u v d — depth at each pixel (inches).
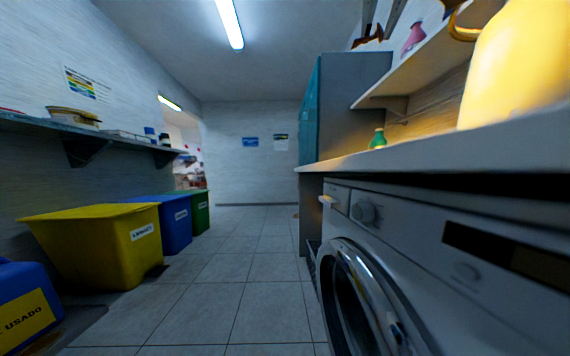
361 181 11.86
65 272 31.45
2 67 27.99
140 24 48.43
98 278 32.21
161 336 24.27
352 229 13.64
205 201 66.79
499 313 4.41
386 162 5.76
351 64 35.43
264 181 113.22
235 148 107.59
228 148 107.57
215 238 60.29
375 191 10.20
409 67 22.47
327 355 21.34
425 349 6.49
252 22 48.51
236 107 101.41
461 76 22.37
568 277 3.31
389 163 5.60
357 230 12.75
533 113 2.43
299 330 24.77
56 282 33.72
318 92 36.87
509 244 4.16
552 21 5.23
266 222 78.21
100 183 42.69
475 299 4.96
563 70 5.26
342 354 14.47
